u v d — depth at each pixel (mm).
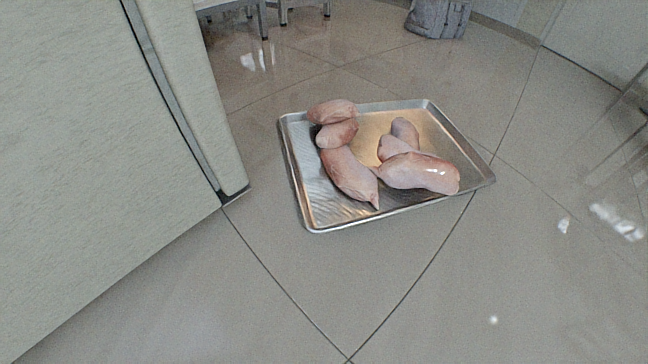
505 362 237
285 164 470
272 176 450
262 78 707
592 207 411
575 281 300
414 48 961
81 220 183
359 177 406
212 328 276
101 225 207
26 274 147
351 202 415
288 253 355
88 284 225
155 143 213
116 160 187
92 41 115
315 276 333
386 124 560
